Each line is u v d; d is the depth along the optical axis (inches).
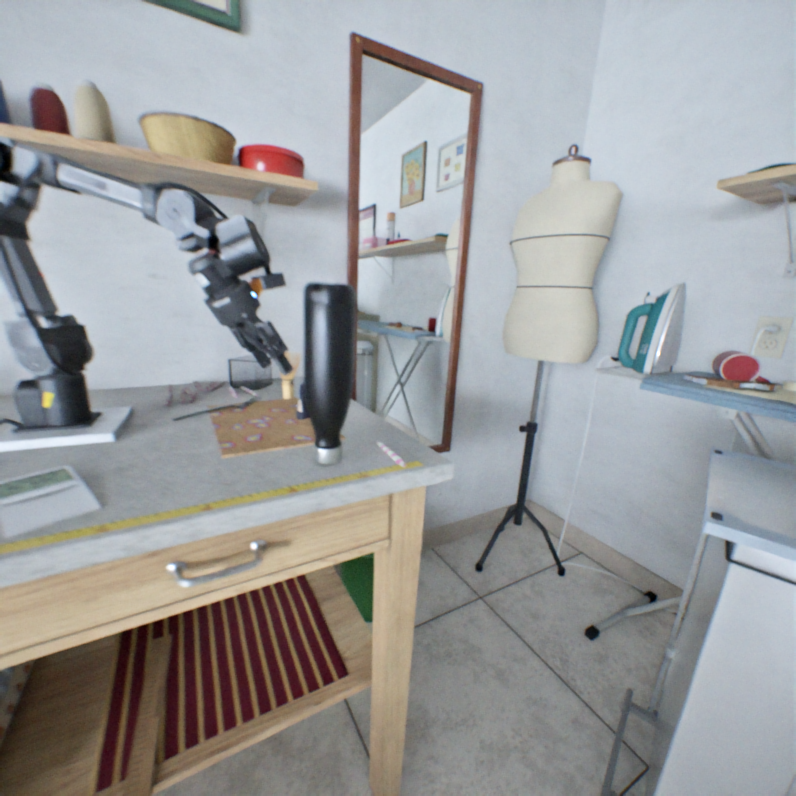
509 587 55.74
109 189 21.10
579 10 51.83
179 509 17.13
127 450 23.09
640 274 52.85
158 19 32.10
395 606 25.66
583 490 63.62
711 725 22.03
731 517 20.83
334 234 43.55
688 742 22.98
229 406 31.15
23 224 23.15
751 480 25.55
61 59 30.01
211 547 18.65
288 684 29.02
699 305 47.23
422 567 59.16
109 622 17.30
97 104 27.35
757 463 28.44
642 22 49.87
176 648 31.57
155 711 26.63
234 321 23.63
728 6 42.39
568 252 45.30
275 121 38.01
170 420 28.61
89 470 20.42
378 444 25.57
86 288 34.22
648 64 49.71
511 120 51.01
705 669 21.75
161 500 17.82
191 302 38.42
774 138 40.16
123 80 32.01
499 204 53.46
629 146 52.61
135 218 34.65
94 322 35.10
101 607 16.91
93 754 24.26
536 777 33.58
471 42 45.67
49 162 20.52
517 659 44.58
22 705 26.90
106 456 22.17
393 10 40.67
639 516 55.95
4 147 20.73
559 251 45.72
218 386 38.44
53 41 29.57
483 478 66.17
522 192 54.86
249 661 30.71
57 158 20.31
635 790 32.95
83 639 16.88
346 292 19.03
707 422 47.60
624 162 53.36
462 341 56.39
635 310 45.66
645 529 55.37
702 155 45.62
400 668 27.59
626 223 53.86
